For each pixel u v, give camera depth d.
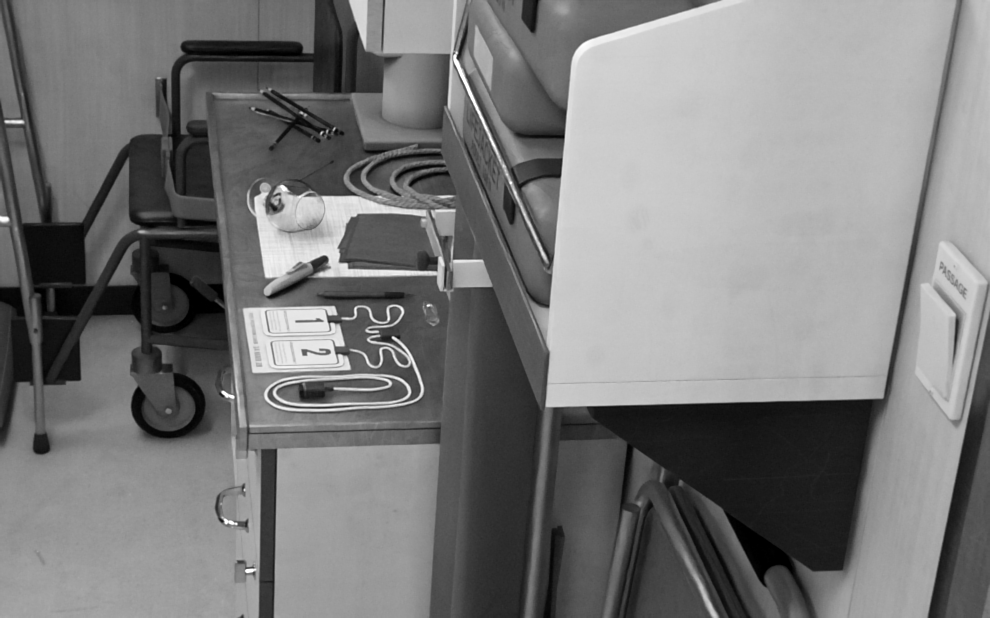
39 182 4.104
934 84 1.468
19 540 3.510
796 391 1.575
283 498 2.397
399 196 3.026
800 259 1.518
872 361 1.574
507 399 2.208
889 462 1.603
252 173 3.100
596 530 2.499
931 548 1.521
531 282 1.641
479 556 2.279
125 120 4.151
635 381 1.545
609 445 2.442
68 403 3.975
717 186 1.477
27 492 3.658
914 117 1.478
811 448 1.626
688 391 1.557
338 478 2.397
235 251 2.825
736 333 1.540
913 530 1.556
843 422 1.620
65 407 3.959
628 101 1.432
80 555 3.479
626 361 1.535
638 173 1.460
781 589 1.804
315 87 3.986
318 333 2.595
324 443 2.371
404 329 2.631
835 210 1.503
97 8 4.030
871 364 1.575
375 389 2.464
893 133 1.481
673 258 1.499
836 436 1.625
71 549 3.494
